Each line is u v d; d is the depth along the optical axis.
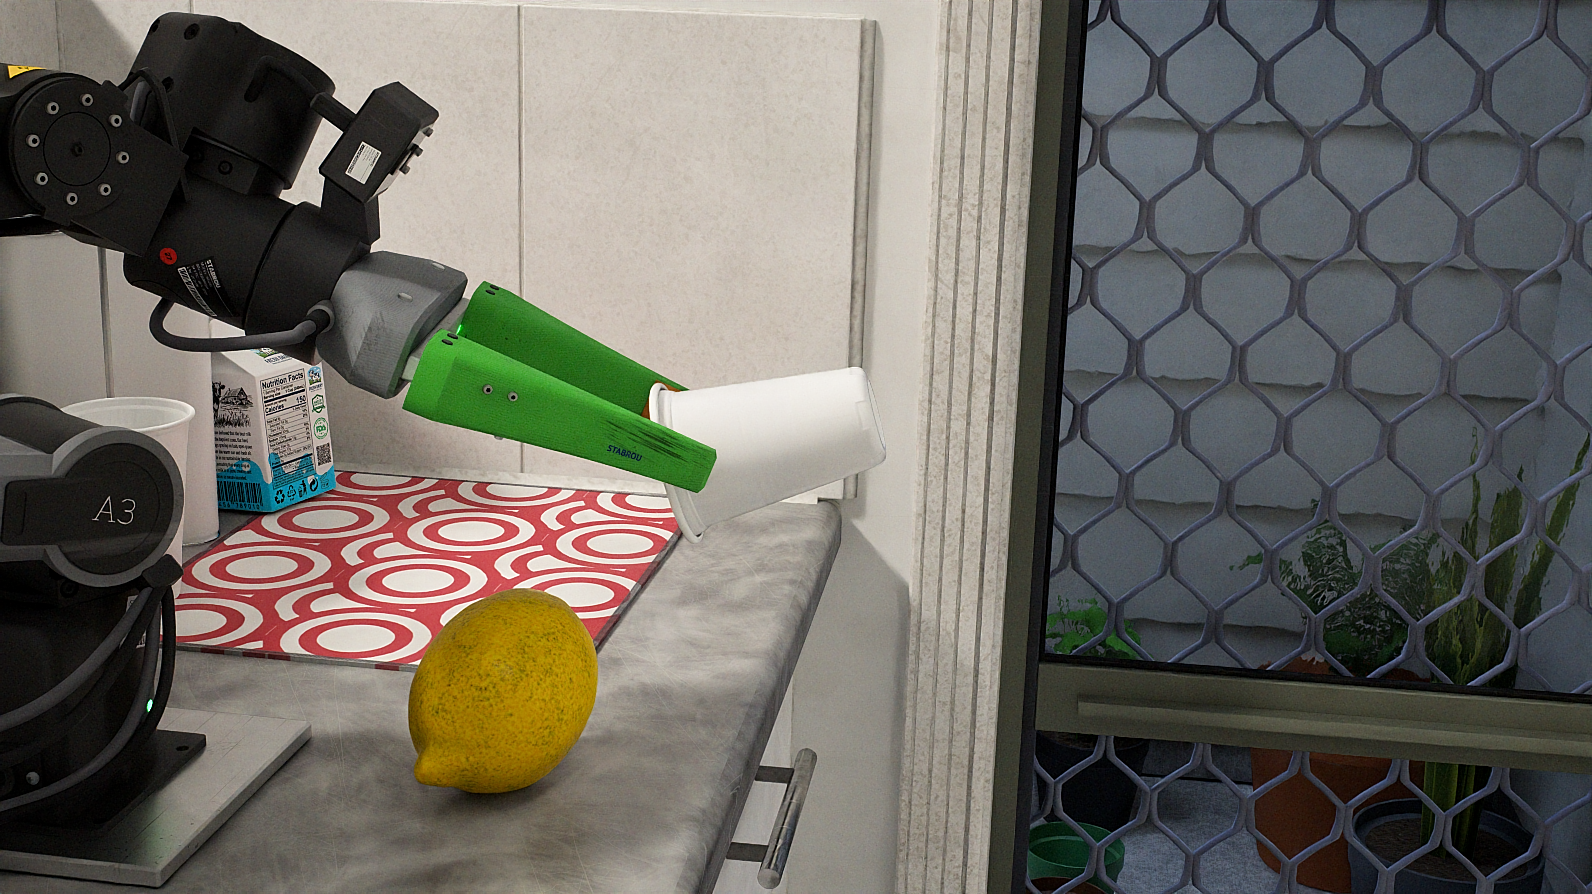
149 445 0.778
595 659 0.848
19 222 0.766
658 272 1.235
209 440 1.132
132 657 0.802
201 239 0.793
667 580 1.108
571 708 0.824
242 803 0.820
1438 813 1.437
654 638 1.022
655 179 1.220
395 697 0.937
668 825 0.818
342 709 0.922
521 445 1.278
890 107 1.200
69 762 0.770
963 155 1.188
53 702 0.709
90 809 0.787
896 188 1.212
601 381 0.873
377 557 1.122
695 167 1.215
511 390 0.772
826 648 1.296
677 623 1.044
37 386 1.081
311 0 1.219
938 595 1.262
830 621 1.291
